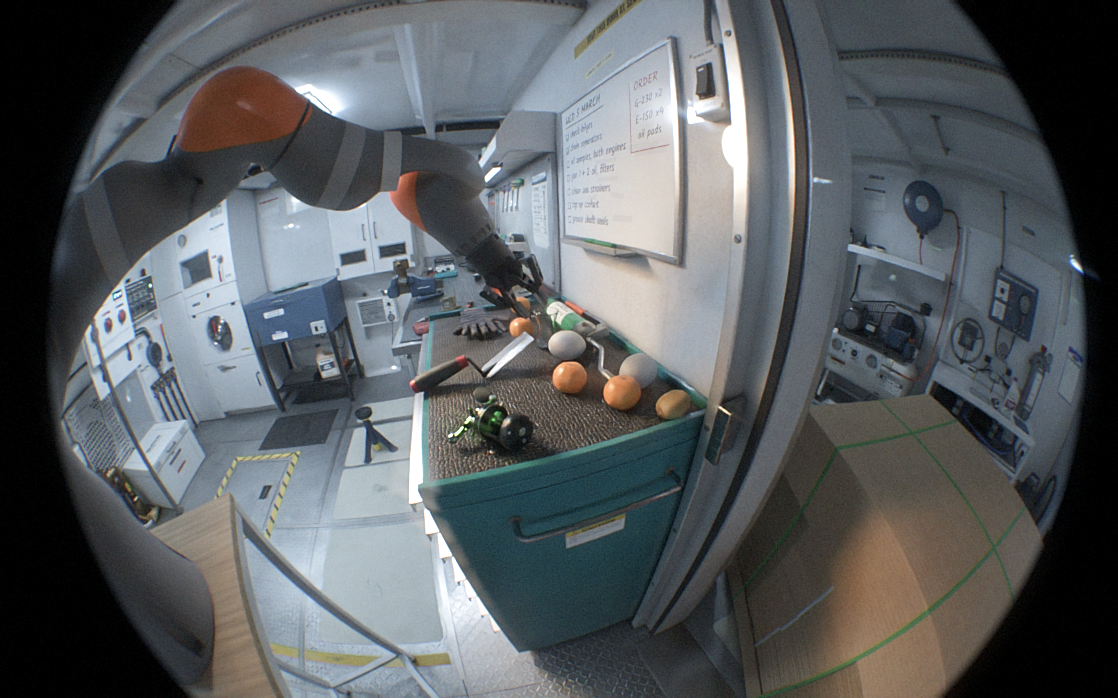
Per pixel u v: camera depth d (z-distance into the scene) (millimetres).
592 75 633
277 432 1774
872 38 275
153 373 1063
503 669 681
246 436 1659
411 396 2357
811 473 626
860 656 194
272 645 450
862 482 431
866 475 443
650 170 530
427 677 600
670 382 586
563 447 440
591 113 675
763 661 505
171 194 130
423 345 889
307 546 1010
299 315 1867
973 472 279
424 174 438
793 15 169
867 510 387
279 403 1994
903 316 1334
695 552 569
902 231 1344
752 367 408
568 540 475
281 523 1081
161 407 1101
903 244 1364
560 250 1090
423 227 502
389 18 437
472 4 472
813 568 502
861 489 425
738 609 792
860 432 567
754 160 295
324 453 1660
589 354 718
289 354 2354
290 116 207
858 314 1626
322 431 1861
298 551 965
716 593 914
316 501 1289
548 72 880
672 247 526
